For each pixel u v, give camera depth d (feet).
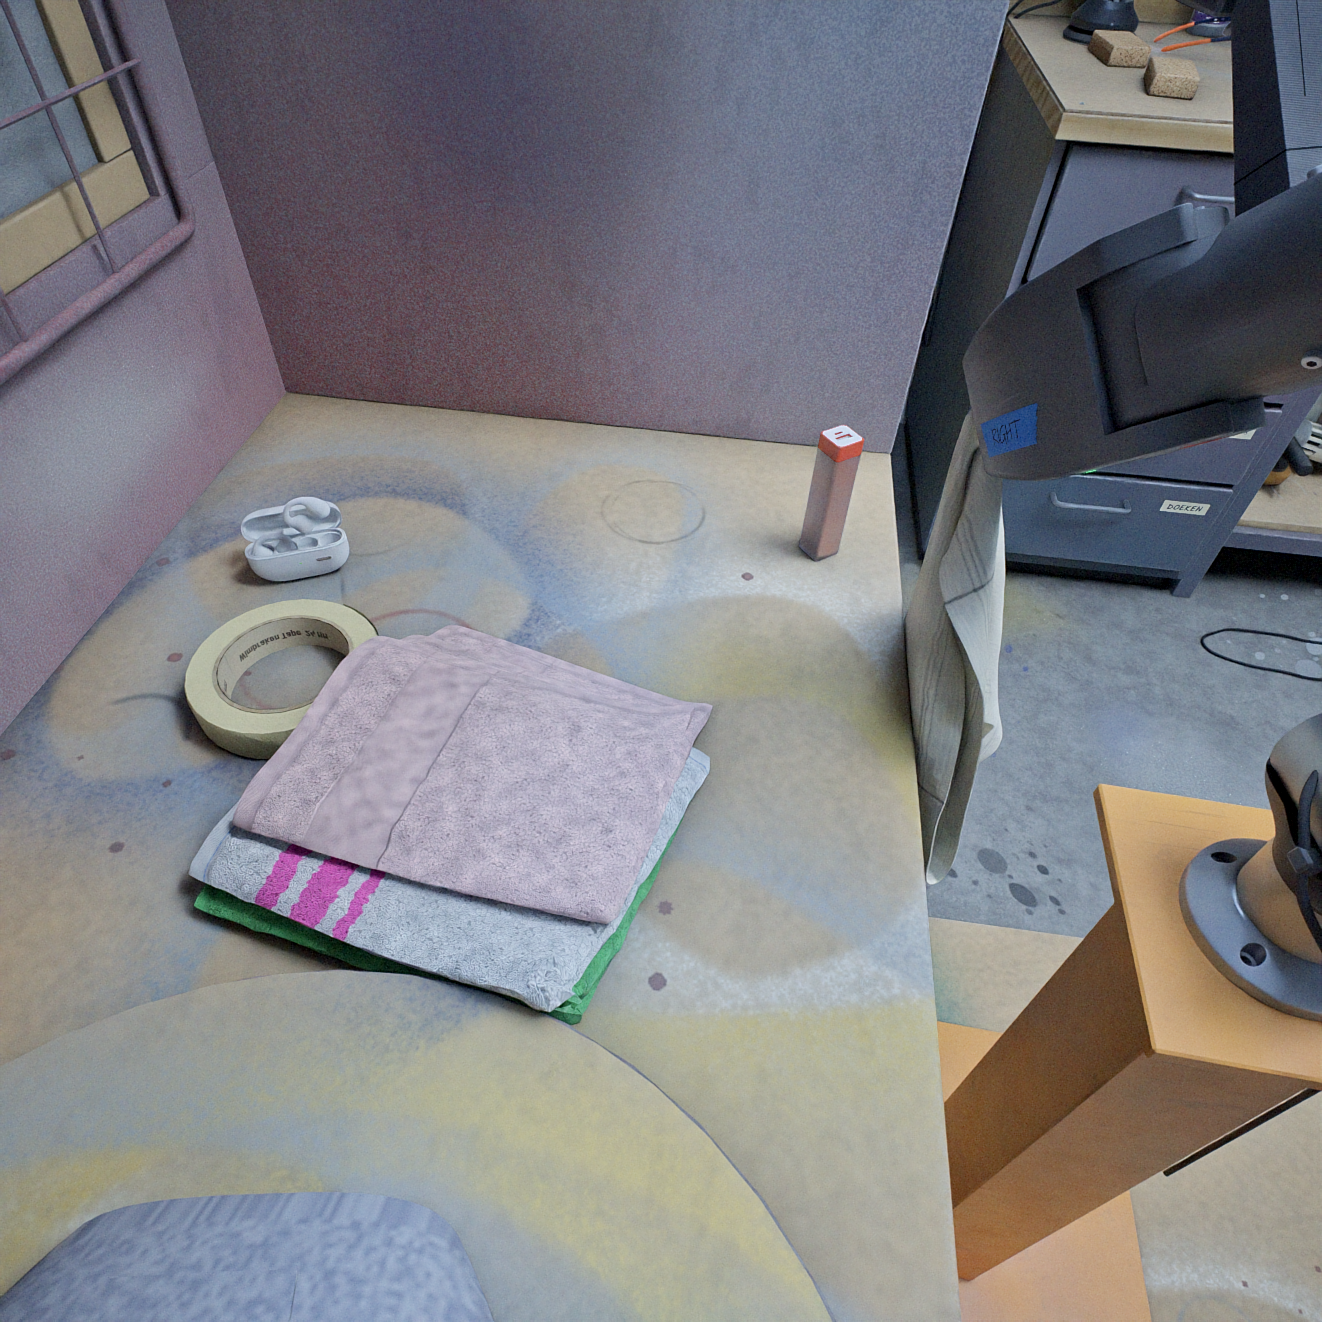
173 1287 0.871
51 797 1.574
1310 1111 3.879
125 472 1.912
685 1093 1.267
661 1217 1.074
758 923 1.452
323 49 1.889
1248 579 6.393
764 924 1.451
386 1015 1.229
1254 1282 3.438
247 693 1.755
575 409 2.446
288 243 2.210
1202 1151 2.374
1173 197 4.341
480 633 1.869
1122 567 6.054
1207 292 0.975
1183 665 5.768
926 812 1.762
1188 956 1.582
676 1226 1.068
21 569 1.664
